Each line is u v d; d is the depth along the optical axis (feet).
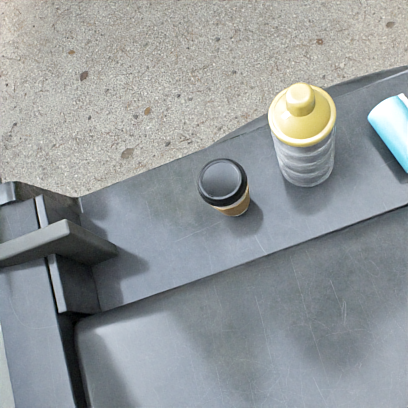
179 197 2.446
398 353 1.791
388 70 2.903
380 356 1.798
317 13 6.559
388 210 2.212
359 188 2.266
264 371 1.848
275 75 6.432
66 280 2.122
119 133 6.693
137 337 1.968
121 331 1.986
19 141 7.018
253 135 2.454
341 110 2.391
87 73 7.073
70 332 2.087
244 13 6.806
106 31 7.235
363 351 1.813
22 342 1.981
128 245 2.433
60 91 7.103
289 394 1.806
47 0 7.658
